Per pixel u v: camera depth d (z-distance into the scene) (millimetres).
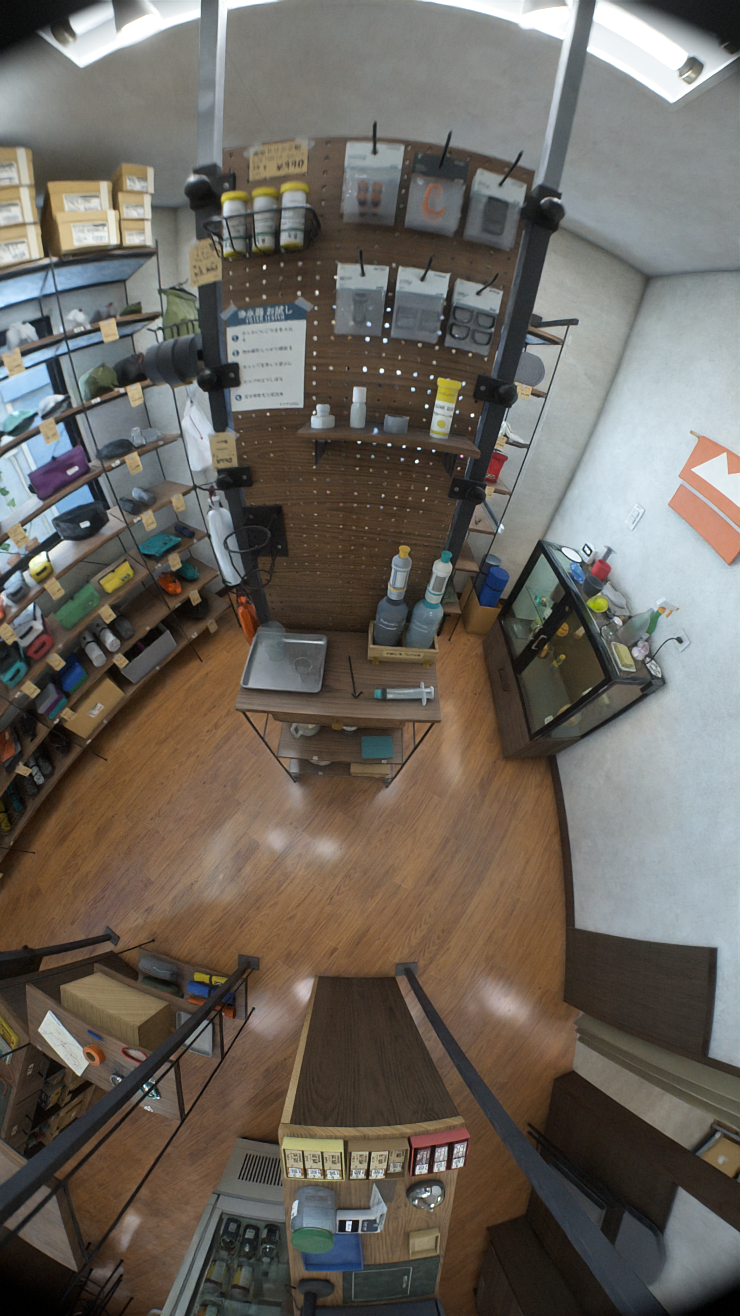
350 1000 682
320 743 1075
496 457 1038
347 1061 335
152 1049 256
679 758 707
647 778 844
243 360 267
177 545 1209
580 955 817
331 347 265
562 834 1293
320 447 368
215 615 1684
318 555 611
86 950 659
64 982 336
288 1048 609
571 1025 623
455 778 1485
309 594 704
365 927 1040
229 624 1930
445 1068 558
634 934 611
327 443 403
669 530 743
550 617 1170
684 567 702
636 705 968
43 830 958
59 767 1028
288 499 492
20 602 627
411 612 752
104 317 280
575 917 980
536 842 1293
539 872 1198
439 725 1651
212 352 245
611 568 1028
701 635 651
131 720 1465
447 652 1947
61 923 691
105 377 444
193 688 1636
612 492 1024
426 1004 591
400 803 1395
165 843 1132
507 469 1350
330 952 955
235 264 129
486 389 305
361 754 1065
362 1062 333
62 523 728
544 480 1364
